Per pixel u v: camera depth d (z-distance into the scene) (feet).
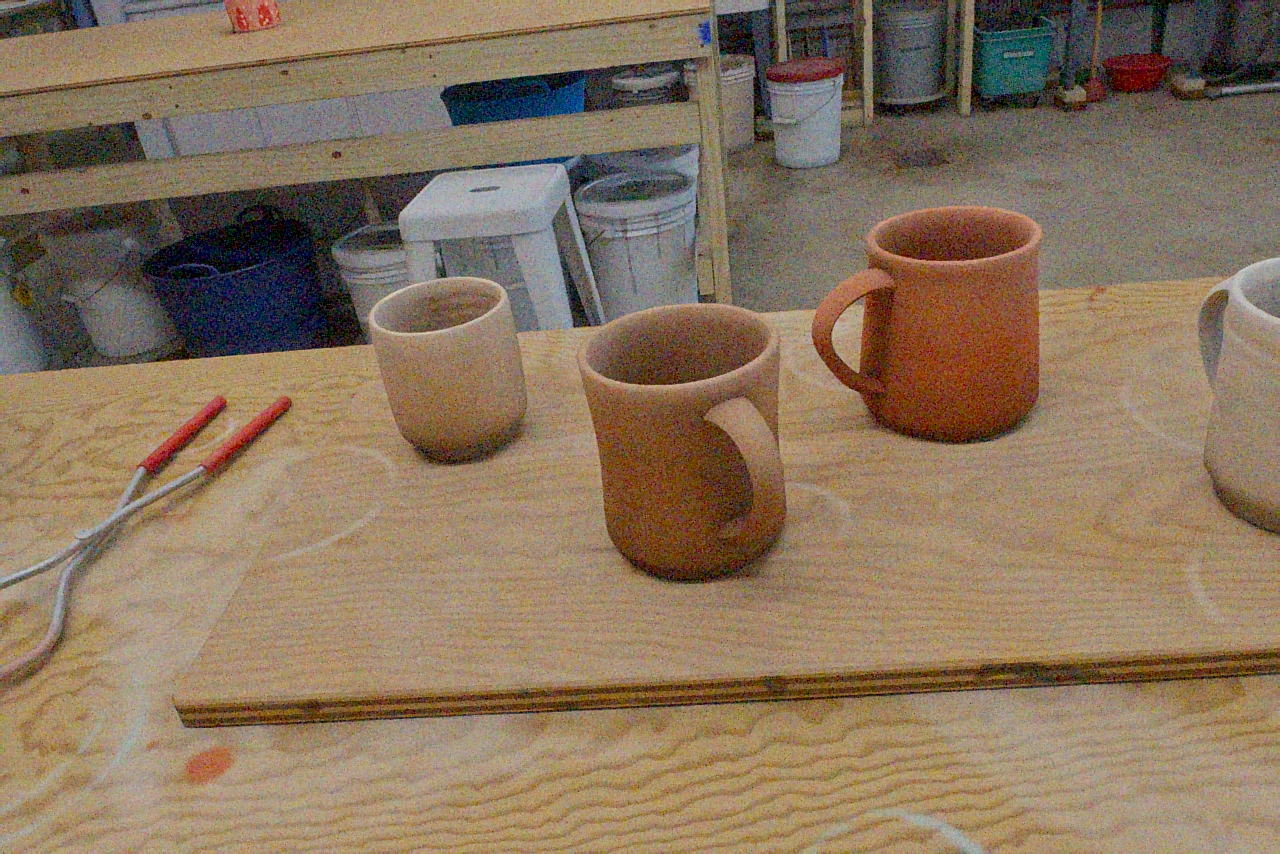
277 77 7.368
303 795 1.318
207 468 2.043
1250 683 1.291
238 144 15.649
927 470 1.700
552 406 2.053
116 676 1.567
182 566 1.807
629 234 8.179
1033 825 1.152
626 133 7.543
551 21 7.169
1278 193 10.794
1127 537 1.488
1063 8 15.770
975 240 1.839
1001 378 1.698
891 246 1.830
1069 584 1.416
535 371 2.202
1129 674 1.309
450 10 8.441
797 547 1.561
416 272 6.861
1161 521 1.511
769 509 1.347
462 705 1.396
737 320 1.542
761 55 14.516
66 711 1.511
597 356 1.523
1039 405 1.836
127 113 7.576
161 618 1.682
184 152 15.769
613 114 7.477
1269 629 1.297
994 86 14.544
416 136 7.657
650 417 1.371
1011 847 1.131
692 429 1.376
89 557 1.842
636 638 1.426
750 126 14.547
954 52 15.525
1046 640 1.328
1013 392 1.722
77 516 2.002
